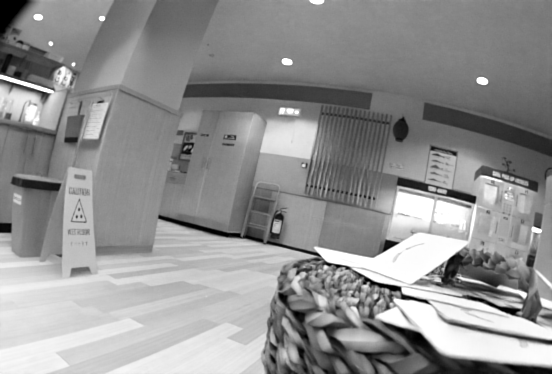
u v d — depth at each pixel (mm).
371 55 3718
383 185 4893
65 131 2037
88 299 1327
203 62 4873
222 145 5092
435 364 139
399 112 4776
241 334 1465
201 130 5217
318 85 5159
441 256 352
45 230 1662
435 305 204
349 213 5042
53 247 1636
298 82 5263
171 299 1692
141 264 2246
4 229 1851
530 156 4125
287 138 5339
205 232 5172
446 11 2278
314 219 5209
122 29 1959
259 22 3362
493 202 4332
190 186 5284
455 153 4529
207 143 5179
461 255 361
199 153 5227
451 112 4510
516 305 299
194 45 2492
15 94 1856
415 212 4724
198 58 4707
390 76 4201
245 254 3847
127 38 1928
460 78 3550
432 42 2949
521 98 3331
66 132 2033
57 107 2132
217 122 5122
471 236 4030
